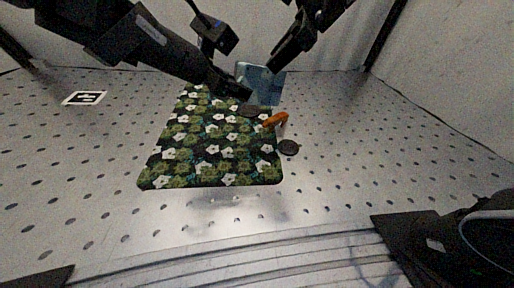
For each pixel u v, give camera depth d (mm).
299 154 503
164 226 350
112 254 318
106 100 632
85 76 733
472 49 584
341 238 313
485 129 565
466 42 592
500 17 541
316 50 851
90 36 204
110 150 477
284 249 295
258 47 813
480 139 576
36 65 733
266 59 852
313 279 271
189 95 690
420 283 276
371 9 775
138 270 276
